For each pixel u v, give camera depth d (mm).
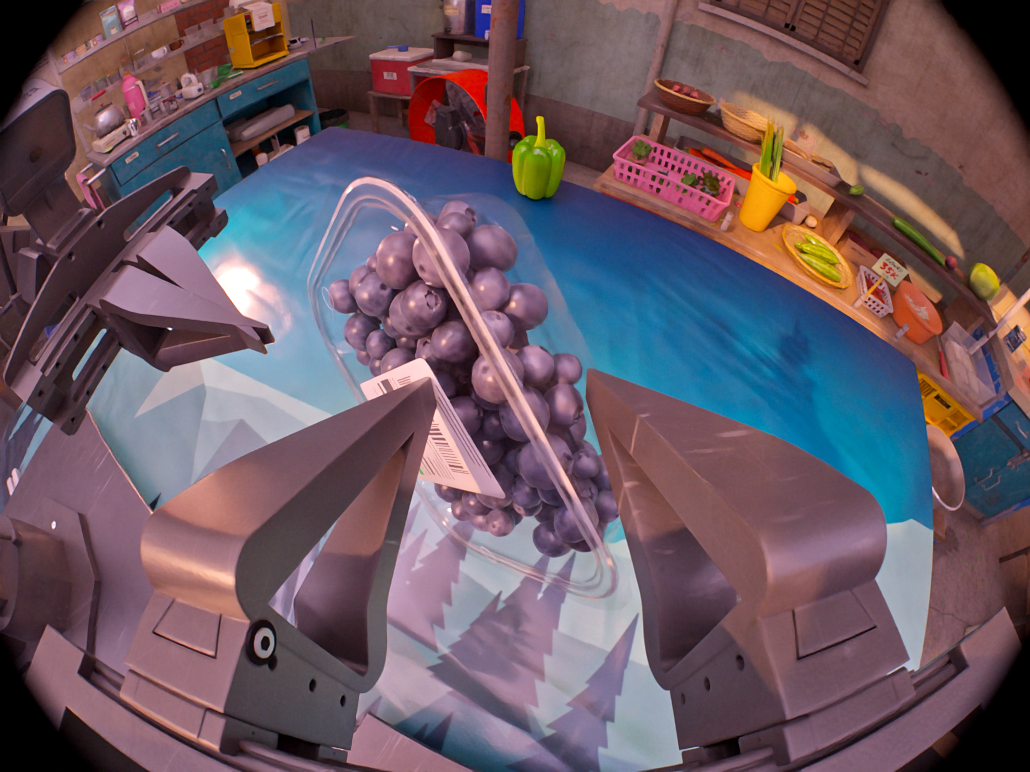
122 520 257
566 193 628
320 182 621
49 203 84
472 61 2007
